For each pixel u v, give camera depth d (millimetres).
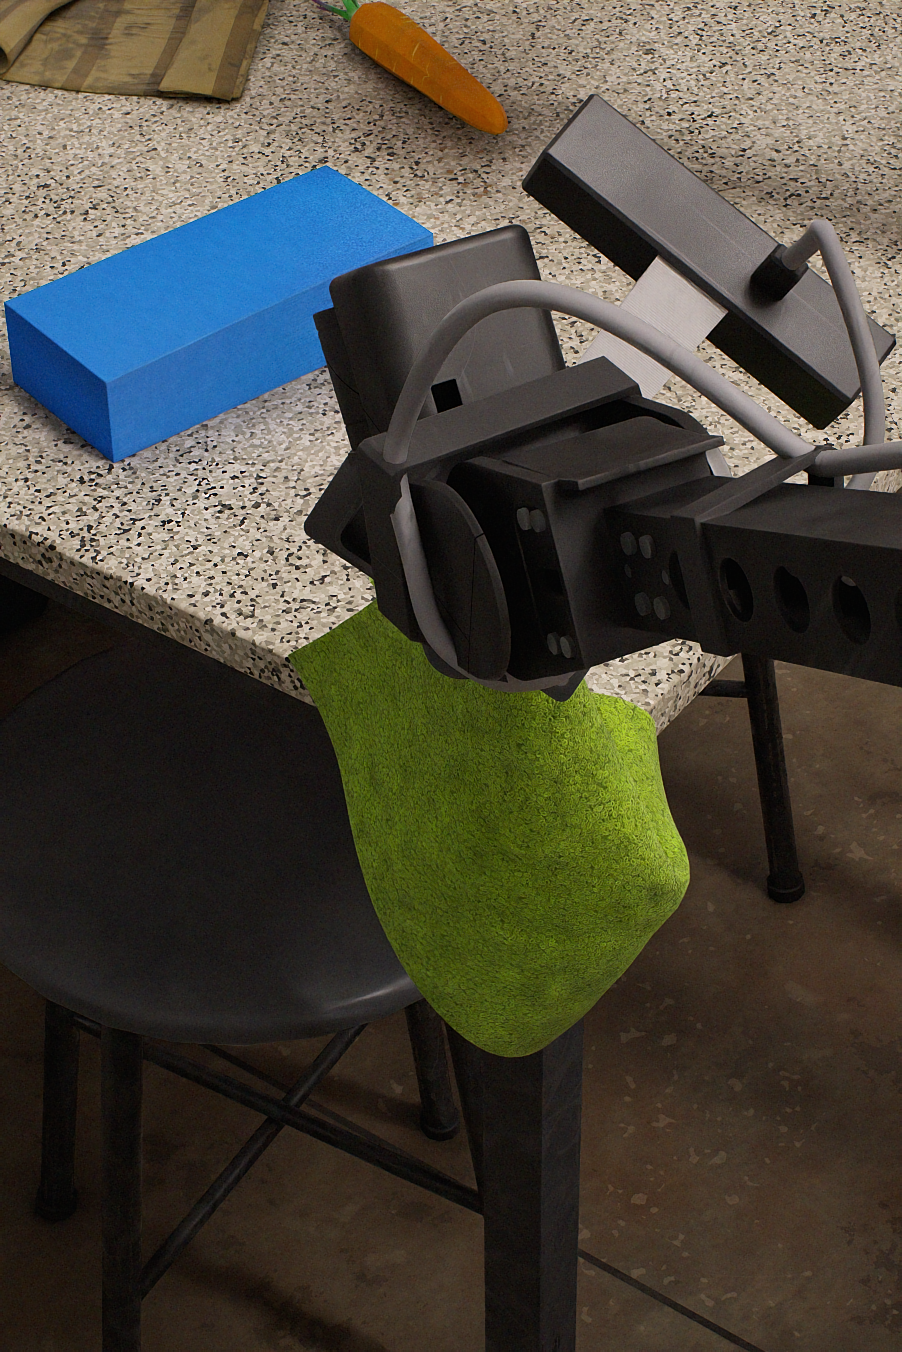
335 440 1282
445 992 1154
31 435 1289
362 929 1438
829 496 672
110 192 1446
